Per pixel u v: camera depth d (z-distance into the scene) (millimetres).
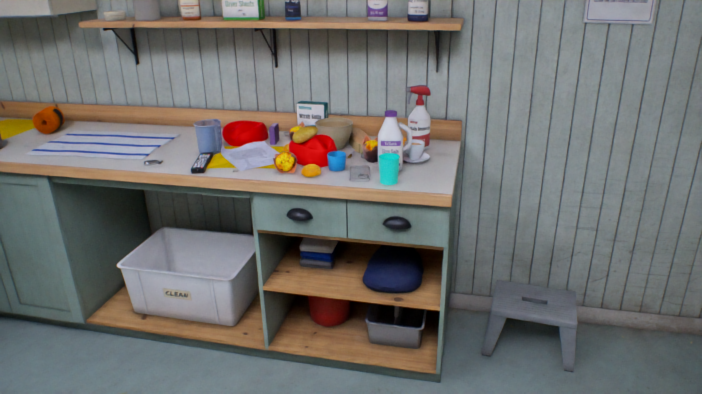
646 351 2471
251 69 2551
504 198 2524
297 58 2482
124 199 2790
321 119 2390
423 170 2104
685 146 2258
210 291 2444
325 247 2337
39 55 2775
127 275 2516
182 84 2660
